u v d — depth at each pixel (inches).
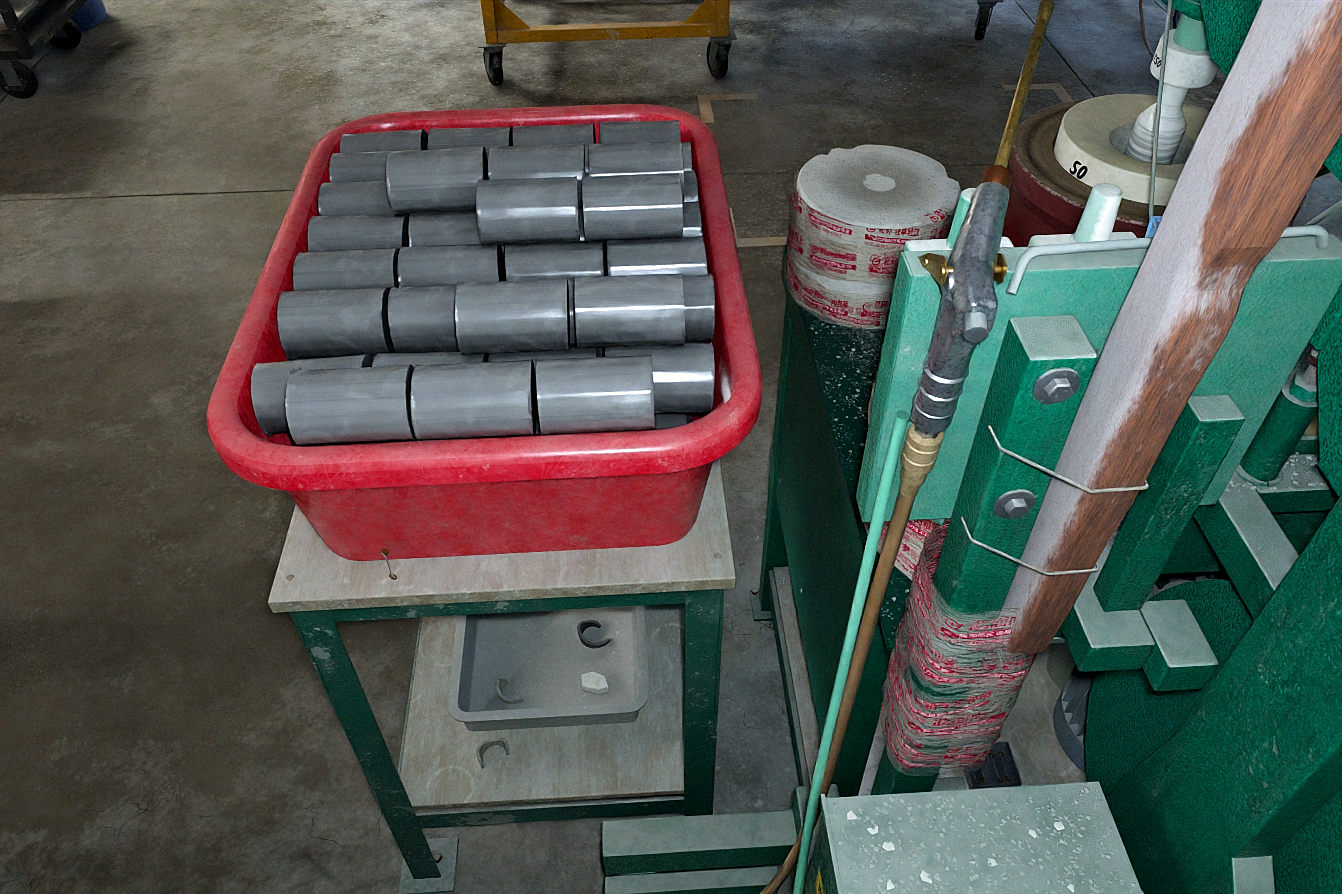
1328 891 28.51
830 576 45.11
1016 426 22.85
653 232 38.47
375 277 37.88
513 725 54.57
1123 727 40.29
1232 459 26.52
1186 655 28.43
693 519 39.29
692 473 36.03
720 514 40.82
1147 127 38.23
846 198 43.60
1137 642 28.77
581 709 53.30
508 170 39.54
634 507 36.95
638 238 38.84
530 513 36.85
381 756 47.17
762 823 46.37
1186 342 18.91
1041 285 22.05
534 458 32.48
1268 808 26.39
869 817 31.53
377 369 32.45
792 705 59.67
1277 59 15.37
